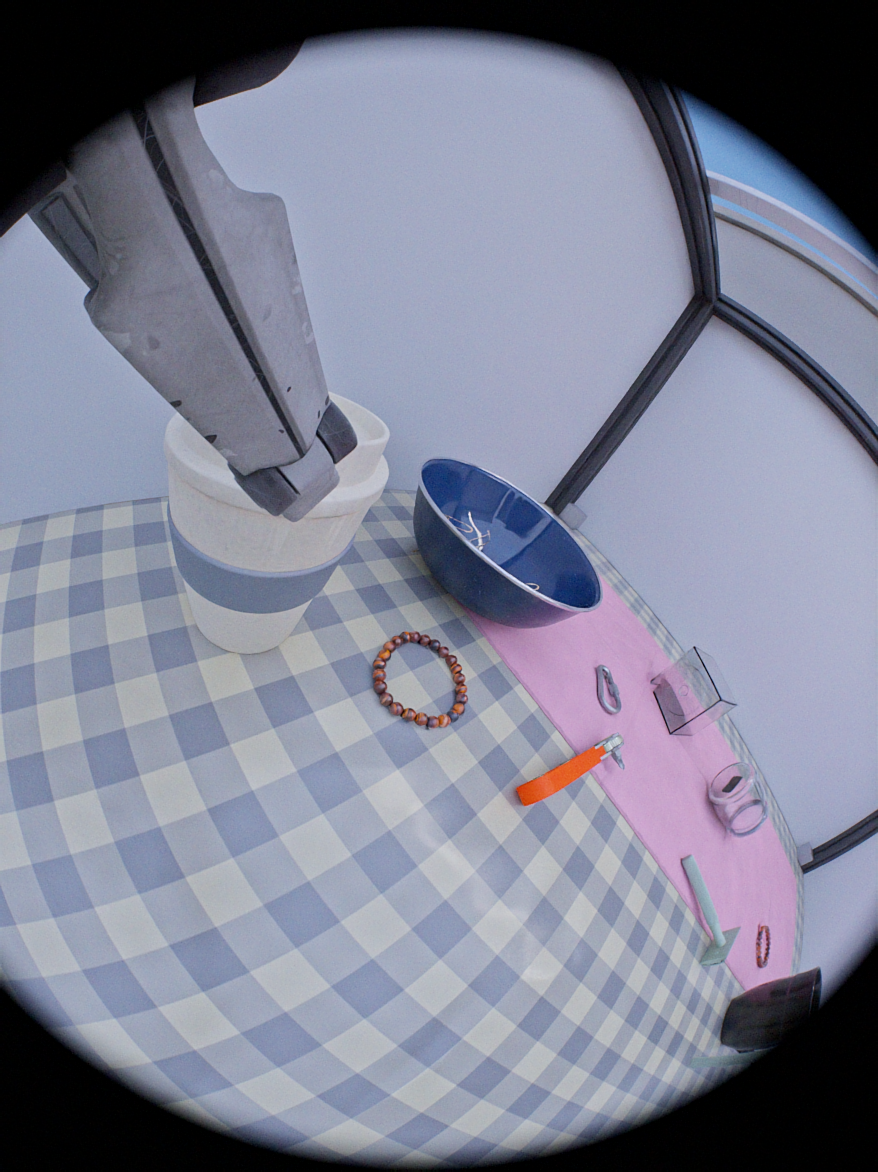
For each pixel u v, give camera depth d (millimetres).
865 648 234
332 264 141
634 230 176
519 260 190
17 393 70
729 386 356
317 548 117
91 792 79
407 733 179
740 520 411
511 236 165
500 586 209
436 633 245
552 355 316
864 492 205
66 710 91
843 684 271
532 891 136
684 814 226
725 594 454
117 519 168
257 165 59
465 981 88
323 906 98
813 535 307
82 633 116
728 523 429
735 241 236
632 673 352
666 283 268
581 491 610
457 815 156
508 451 433
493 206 136
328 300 162
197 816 101
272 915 87
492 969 96
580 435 511
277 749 140
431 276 179
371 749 163
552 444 484
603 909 136
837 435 222
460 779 173
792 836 309
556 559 330
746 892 172
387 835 134
